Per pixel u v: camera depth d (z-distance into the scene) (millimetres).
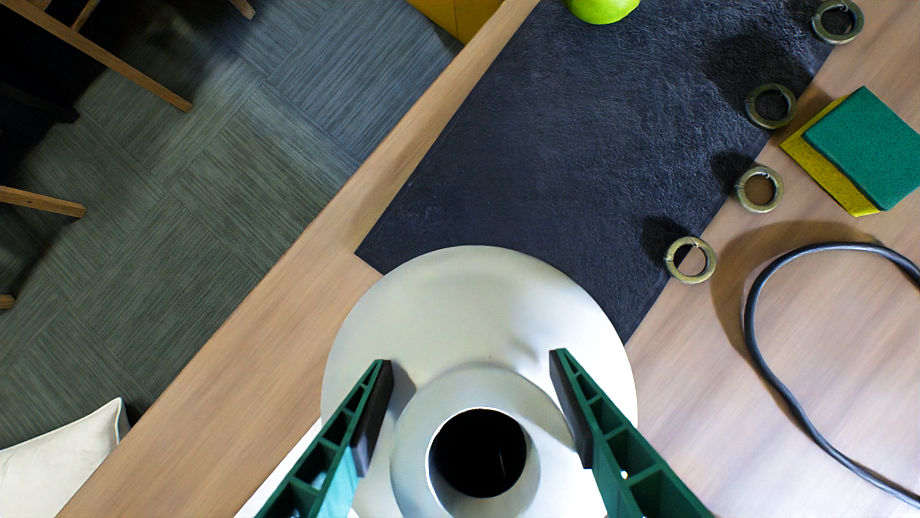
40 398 1134
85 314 1148
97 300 1149
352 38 1153
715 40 294
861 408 260
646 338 280
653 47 298
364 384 93
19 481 945
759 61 289
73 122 1223
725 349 273
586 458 72
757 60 289
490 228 297
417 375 105
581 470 103
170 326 1114
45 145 1229
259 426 303
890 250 264
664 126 291
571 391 83
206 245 1130
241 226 1125
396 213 306
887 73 282
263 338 311
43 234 1194
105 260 1161
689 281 272
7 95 1053
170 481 306
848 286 269
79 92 1237
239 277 1108
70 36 863
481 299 110
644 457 65
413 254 301
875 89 281
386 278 121
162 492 306
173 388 315
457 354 104
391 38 1139
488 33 319
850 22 285
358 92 1131
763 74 287
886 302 265
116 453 314
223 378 311
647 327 280
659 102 293
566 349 99
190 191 1155
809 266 273
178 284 1126
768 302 273
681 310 279
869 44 285
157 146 1185
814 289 271
